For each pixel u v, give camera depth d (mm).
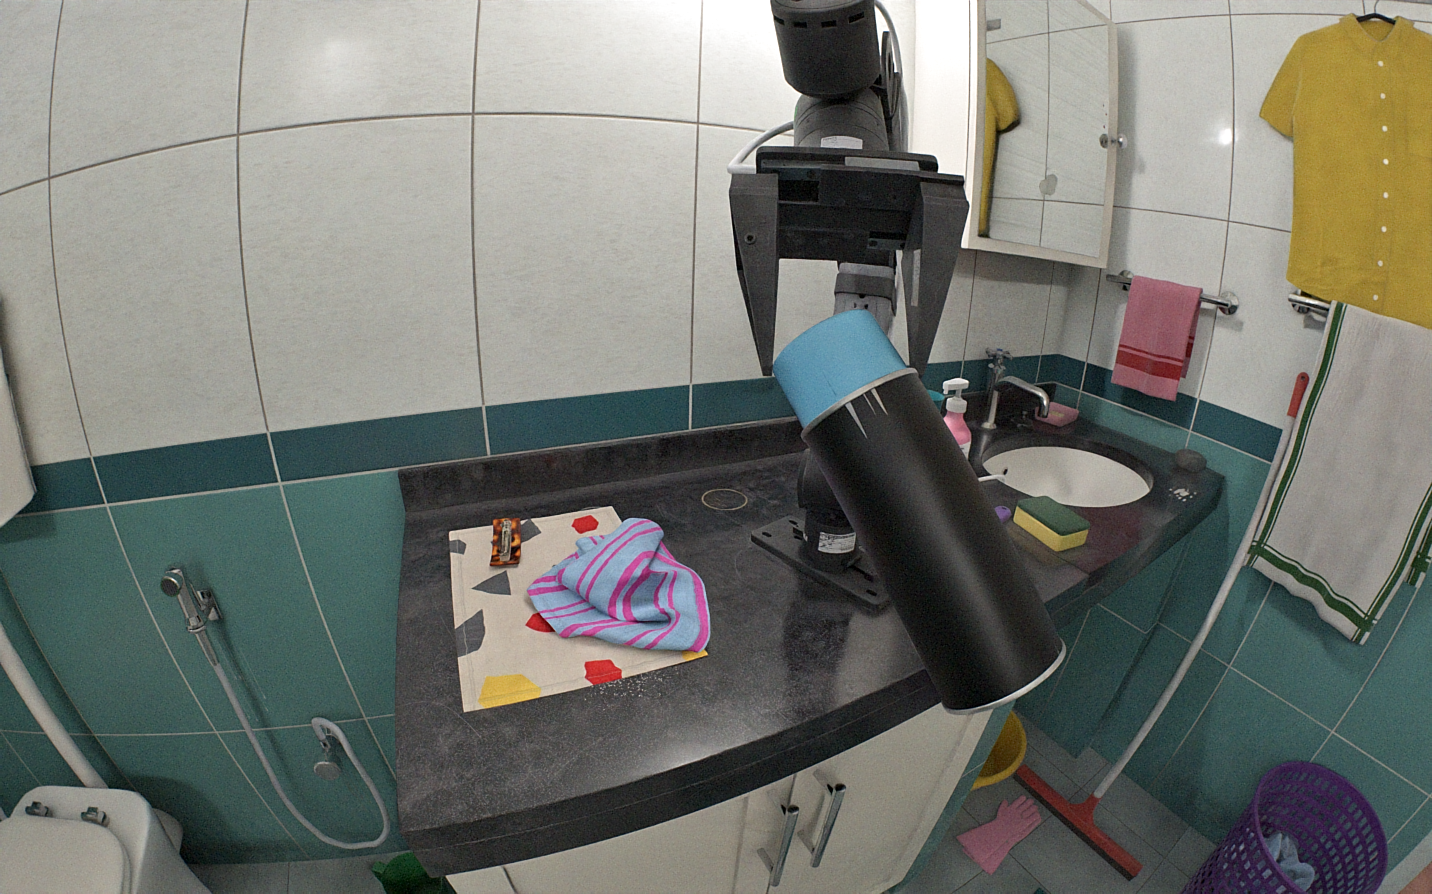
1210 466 898
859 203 293
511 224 653
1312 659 655
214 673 619
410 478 680
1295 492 677
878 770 576
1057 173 852
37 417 405
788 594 574
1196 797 850
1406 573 458
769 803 483
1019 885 833
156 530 535
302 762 726
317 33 464
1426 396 428
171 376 504
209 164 456
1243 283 786
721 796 400
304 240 544
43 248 360
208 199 469
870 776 573
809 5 253
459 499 719
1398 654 479
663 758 371
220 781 656
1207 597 900
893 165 273
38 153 317
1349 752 530
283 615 656
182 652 586
